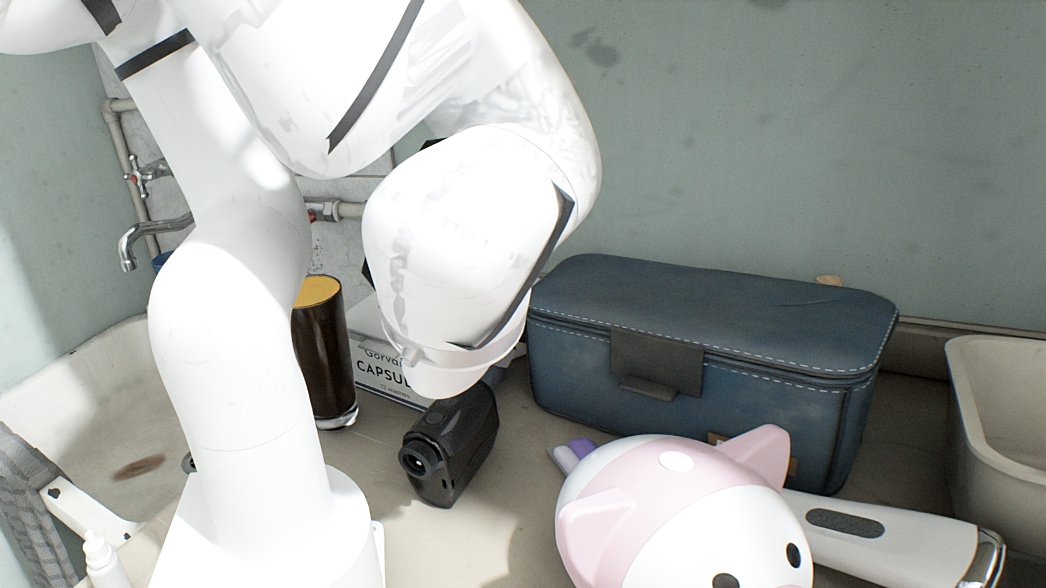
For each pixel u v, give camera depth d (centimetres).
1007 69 41.1
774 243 54.0
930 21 42.4
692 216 57.3
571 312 49.7
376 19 24.1
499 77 27.2
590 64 57.5
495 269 25.8
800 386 39.5
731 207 54.9
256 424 34.0
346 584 37.6
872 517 35.6
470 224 25.4
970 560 31.6
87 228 111.3
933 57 43.0
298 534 37.6
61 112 105.0
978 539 32.1
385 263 28.3
